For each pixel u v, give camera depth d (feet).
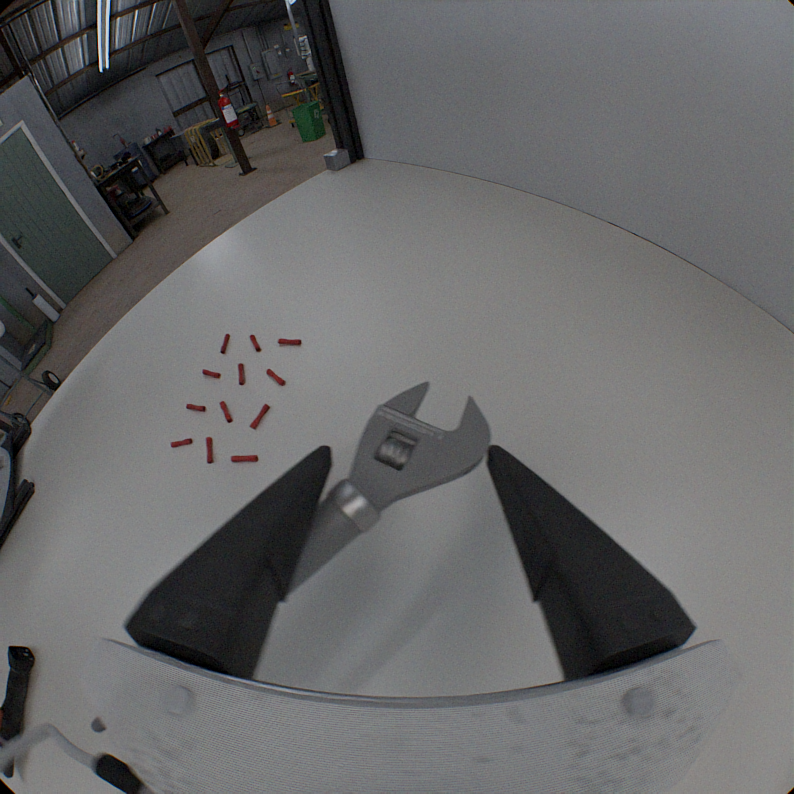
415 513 0.746
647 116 0.758
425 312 1.067
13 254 5.765
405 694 0.532
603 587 0.202
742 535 0.541
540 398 0.851
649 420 0.762
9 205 4.844
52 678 0.497
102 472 0.929
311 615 0.647
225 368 1.077
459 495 0.754
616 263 1.094
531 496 0.345
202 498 0.832
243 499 0.818
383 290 1.153
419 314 1.066
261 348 1.097
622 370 0.854
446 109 1.323
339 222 1.477
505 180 1.472
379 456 0.492
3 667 0.464
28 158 4.566
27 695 0.426
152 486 0.872
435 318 1.048
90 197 7.233
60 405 1.186
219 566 0.232
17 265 6.077
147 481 0.884
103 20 4.389
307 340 1.080
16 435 1.069
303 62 15.027
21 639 0.559
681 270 1.043
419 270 1.186
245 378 1.037
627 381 0.833
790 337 0.792
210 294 1.346
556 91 0.924
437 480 0.467
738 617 0.440
